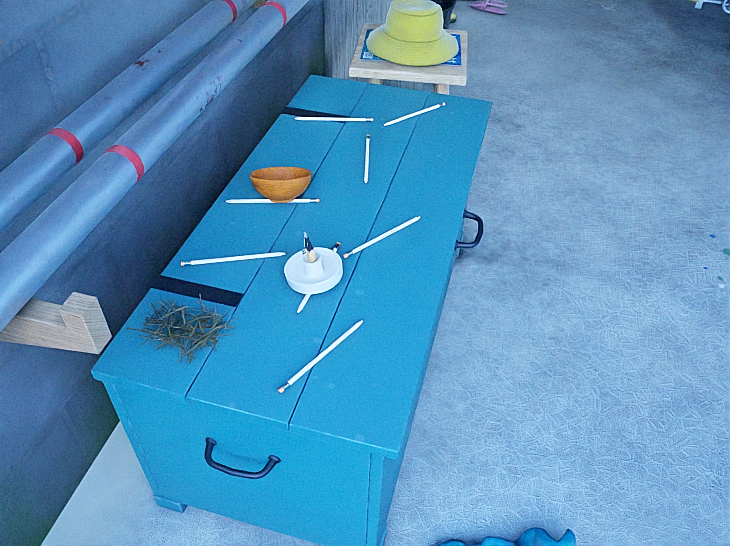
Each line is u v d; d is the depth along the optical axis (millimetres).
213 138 1585
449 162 1367
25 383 1069
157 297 1057
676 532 1237
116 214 1239
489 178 2124
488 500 1287
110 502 1265
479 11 3223
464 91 2574
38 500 1164
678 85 2671
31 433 1109
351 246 1160
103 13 1072
